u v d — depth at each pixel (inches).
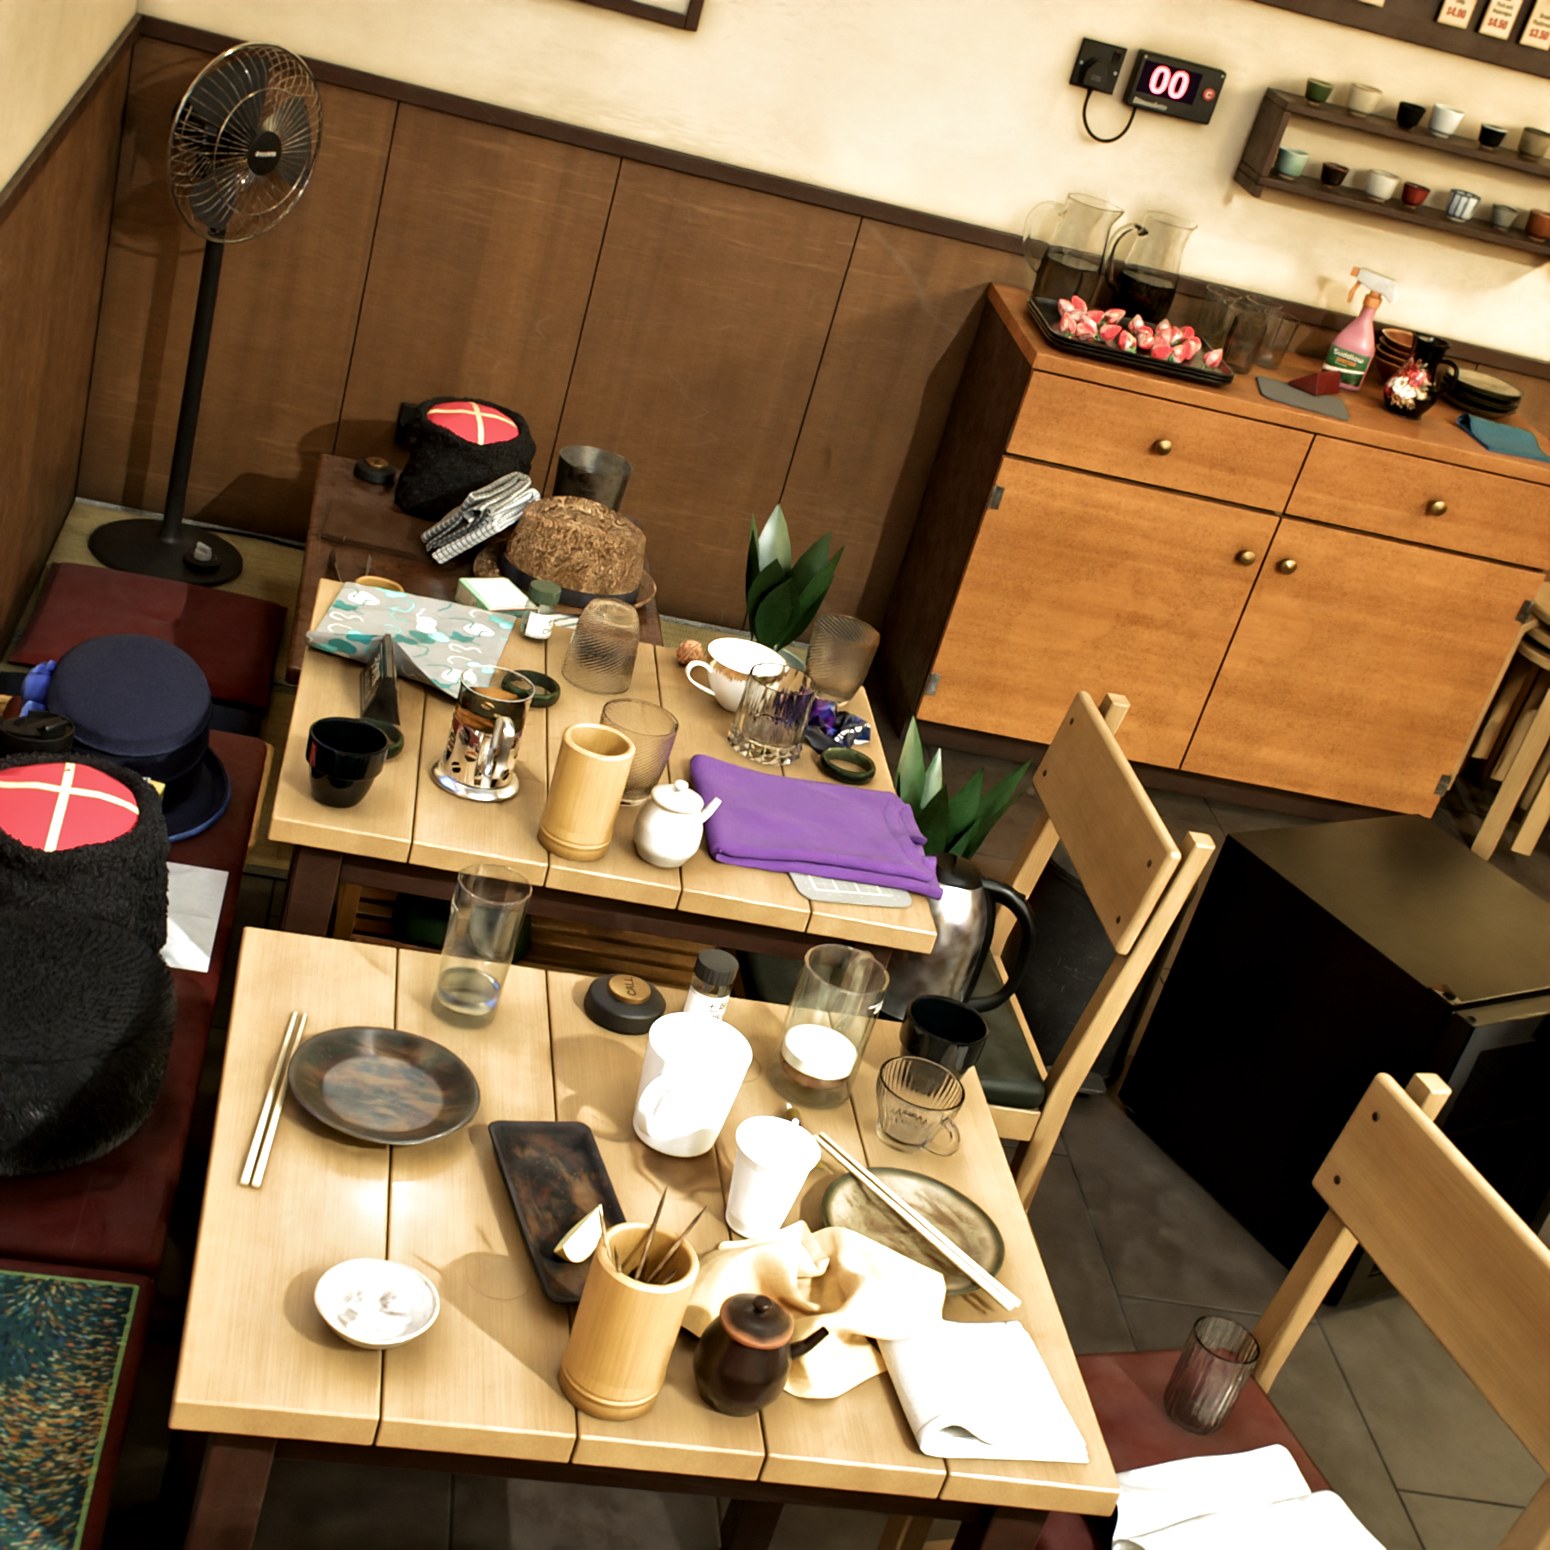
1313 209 174.74
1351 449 165.55
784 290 173.34
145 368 171.16
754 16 163.32
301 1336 64.22
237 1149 70.53
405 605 108.52
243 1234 67.25
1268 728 176.43
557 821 91.02
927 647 172.99
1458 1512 113.67
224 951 98.02
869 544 184.48
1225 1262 126.81
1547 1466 76.91
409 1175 71.57
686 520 181.75
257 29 160.28
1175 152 171.41
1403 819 137.55
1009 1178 80.10
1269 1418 88.28
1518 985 121.72
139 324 169.50
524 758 98.20
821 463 180.58
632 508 180.75
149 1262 80.18
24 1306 76.50
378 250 168.63
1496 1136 134.29
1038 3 165.01
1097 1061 137.57
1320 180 173.16
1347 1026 122.95
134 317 169.21
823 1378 67.62
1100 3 165.49
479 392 174.74
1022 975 105.92
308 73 156.93
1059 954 134.36
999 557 166.77
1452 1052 117.57
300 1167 70.55
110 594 157.84
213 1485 64.13
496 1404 63.88
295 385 172.97
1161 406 162.30
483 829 91.87
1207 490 165.92
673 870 93.02
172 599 159.72
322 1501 94.94
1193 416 162.94
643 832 92.21
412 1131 72.83
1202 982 131.29
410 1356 64.64
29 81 118.84
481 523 147.05
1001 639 170.13
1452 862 133.79
